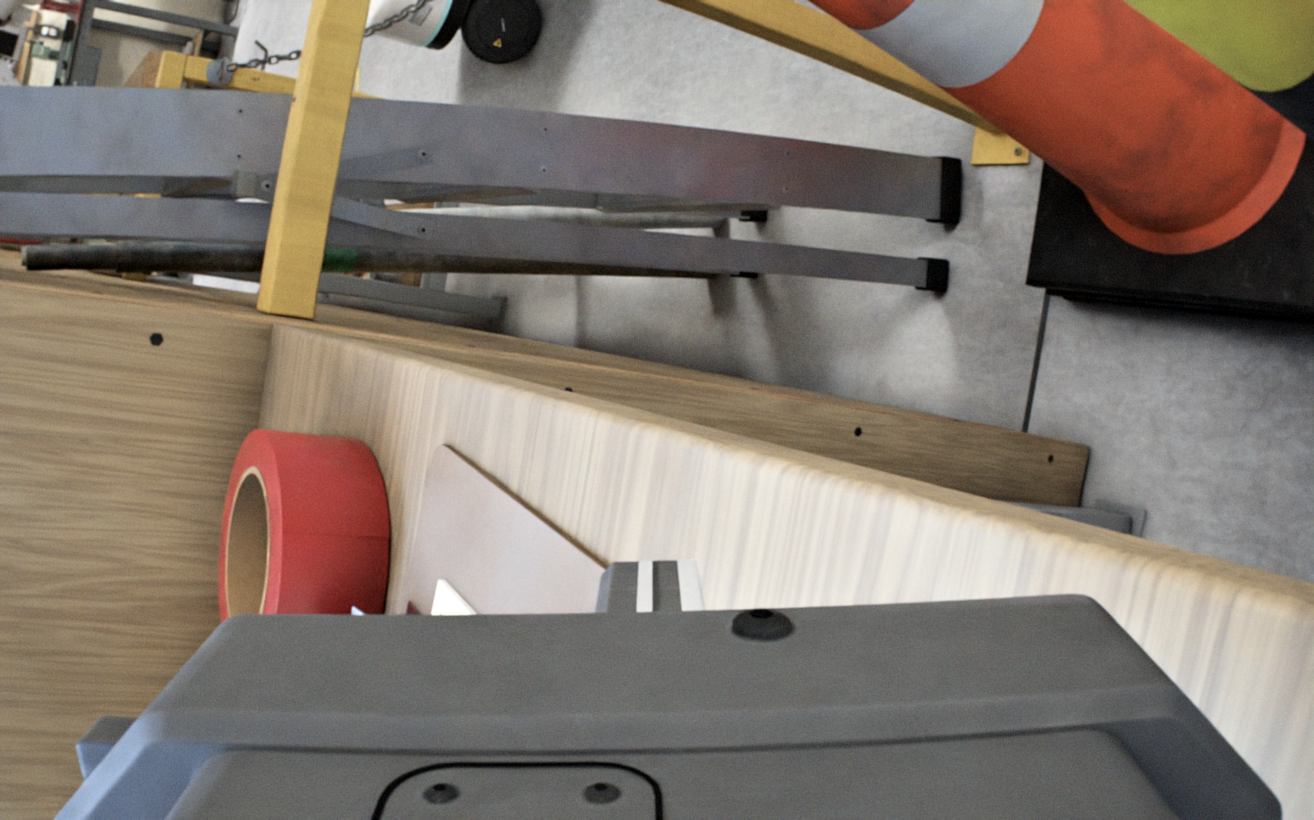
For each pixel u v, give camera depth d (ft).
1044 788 0.255
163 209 2.928
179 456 2.137
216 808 0.259
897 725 0.284
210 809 0.259
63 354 1.986
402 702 0.300
